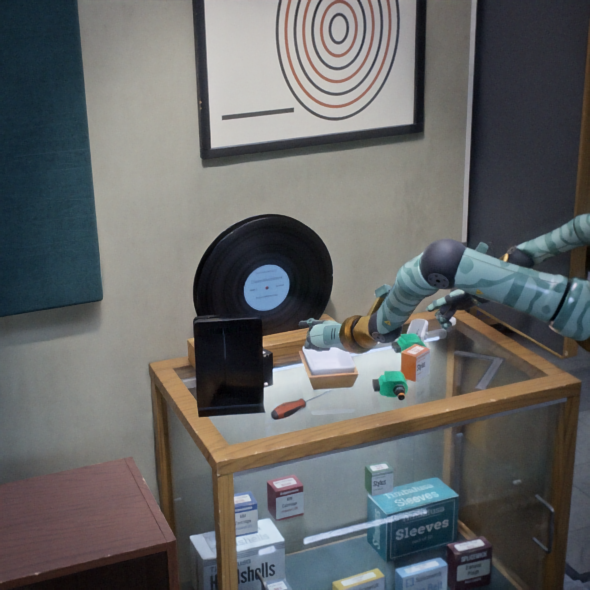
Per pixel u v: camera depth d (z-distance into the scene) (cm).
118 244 193.2
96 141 185.5
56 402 199.0
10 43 169.6
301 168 201.3
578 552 285.9
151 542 164.8
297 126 197.2
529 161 197.8
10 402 195.7
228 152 193.0
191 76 187.7
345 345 161.1
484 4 204.4
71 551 163.5
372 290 215.9
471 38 205.1
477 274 134.5
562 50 183.3
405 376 188.8
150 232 194.6
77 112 177.1
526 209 201.1
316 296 201.1
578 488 317.5
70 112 176.6
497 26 201.3
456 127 210.4
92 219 184.1
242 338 175.2
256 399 179.5
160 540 165.2
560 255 192.9
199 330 174.2
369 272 214.2
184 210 195.6
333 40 194.2
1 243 179.7
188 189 194.5
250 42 188.7
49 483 184.2
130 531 168.1
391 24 197.2
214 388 178.1
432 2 199.7
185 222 196.4
